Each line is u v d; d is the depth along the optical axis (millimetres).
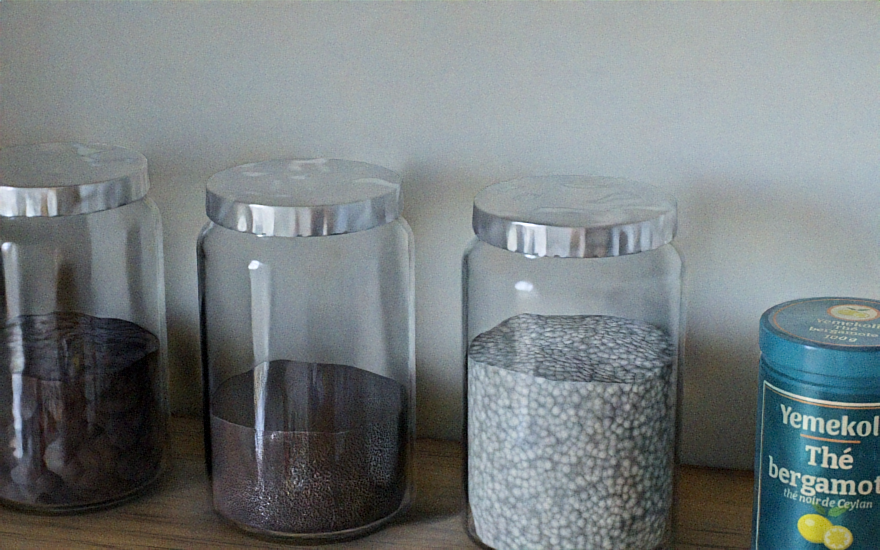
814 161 970
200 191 1062
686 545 935
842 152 965
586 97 991
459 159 1018
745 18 959
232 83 1039
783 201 979
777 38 957
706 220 992
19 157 974
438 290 1041
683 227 996
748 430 1018
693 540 941
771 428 882
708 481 1007
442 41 1002
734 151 979
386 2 1004
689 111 979
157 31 1042
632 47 977
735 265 995
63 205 923
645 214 872
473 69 1002
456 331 1045
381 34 1010
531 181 927
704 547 933
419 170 1025
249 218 895
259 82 1035
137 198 952
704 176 986
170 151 1060
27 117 1077
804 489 874
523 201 893
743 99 970
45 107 1072
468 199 1023
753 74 965
